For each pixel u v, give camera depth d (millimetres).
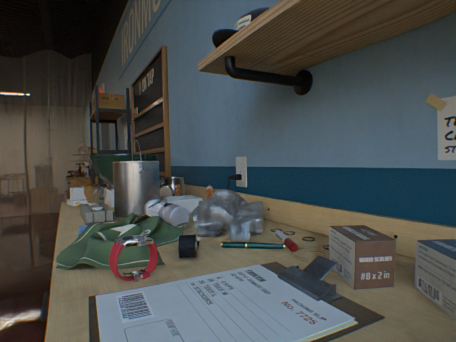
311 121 780
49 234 4531
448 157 490
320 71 746
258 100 988
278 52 661
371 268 413
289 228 809
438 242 386
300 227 803
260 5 955
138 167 1002
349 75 669
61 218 1030
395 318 331
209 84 1313
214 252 609
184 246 558
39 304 2196
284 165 882
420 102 530
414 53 533
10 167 9160
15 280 2660
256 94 997
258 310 358
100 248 553
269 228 813
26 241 4087
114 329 318
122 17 3171
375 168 623
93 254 533
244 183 1075
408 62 545
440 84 496
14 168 9219
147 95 2232
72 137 10062
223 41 708
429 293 369
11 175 7932
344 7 455
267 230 790
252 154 1031
